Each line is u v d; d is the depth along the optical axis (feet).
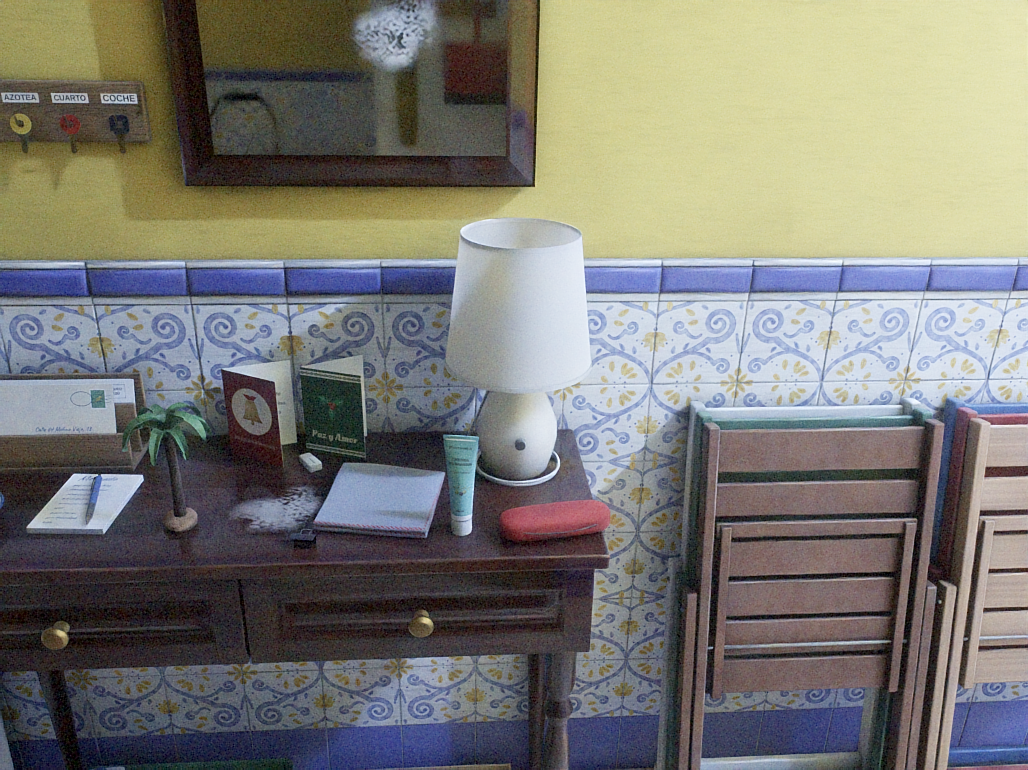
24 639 4.037
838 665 5.235
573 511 4.065
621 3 4.238
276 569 3.887
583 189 4.592
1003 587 5.198
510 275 3.966
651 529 5.452
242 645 4.104
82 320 4.658
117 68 4.200
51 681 5.351
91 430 4.586
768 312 4.912
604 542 4.079
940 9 4.351
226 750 5.942
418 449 4.848
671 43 4.328
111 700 5.701
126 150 4.355
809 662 5.217
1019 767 5.683
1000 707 6.282
